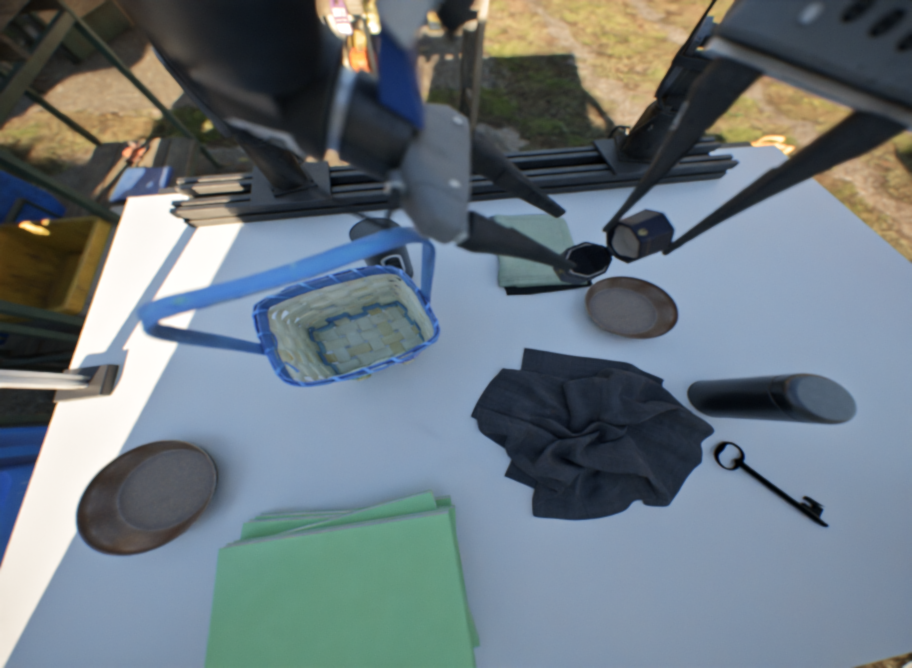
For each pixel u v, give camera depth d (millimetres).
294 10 65
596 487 307
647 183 179
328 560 241
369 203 475
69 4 2138
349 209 110
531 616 268
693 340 396
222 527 293
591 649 259
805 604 276
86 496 284
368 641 220
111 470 298
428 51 2485
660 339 395
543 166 521
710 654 259
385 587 234
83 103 2044
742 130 2055
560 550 290
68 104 2035
